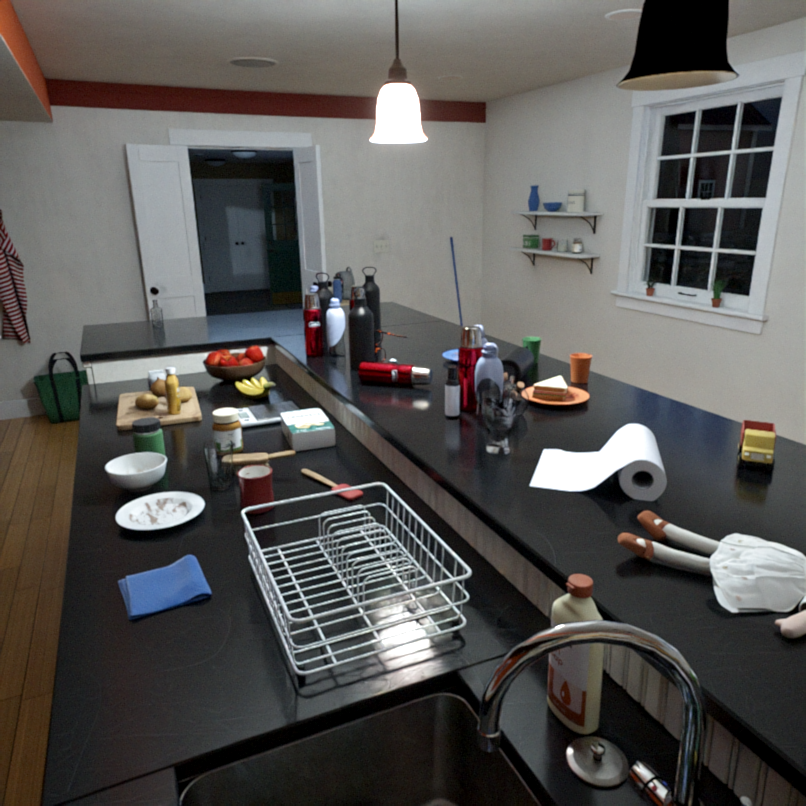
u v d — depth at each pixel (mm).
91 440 2127
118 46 3760
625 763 897
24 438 4813
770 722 801
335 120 5646
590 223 5038
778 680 868
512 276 6104
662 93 4240
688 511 1317
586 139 4963
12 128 4780
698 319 4208
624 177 4657
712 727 878
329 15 3129
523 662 696
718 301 4050
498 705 714
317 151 5207
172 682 1063
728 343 4047
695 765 730
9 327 5042
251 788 972
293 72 4538
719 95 3928
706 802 849
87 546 1481
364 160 5834
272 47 3781
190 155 10503
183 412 2324
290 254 11450
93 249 5176
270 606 1210
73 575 1369
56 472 4207
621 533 1235
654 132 4475
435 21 3261
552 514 1310
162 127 5145
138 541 1497
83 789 881
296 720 982
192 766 925
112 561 1418
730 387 4076
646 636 690
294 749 987
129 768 909
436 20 3243
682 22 1001
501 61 4268
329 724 1002
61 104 4845
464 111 6080
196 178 12638
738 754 848
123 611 1247
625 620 986
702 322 4183
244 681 1061
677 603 1026
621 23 3391
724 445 1653
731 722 817
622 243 4730
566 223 5297
